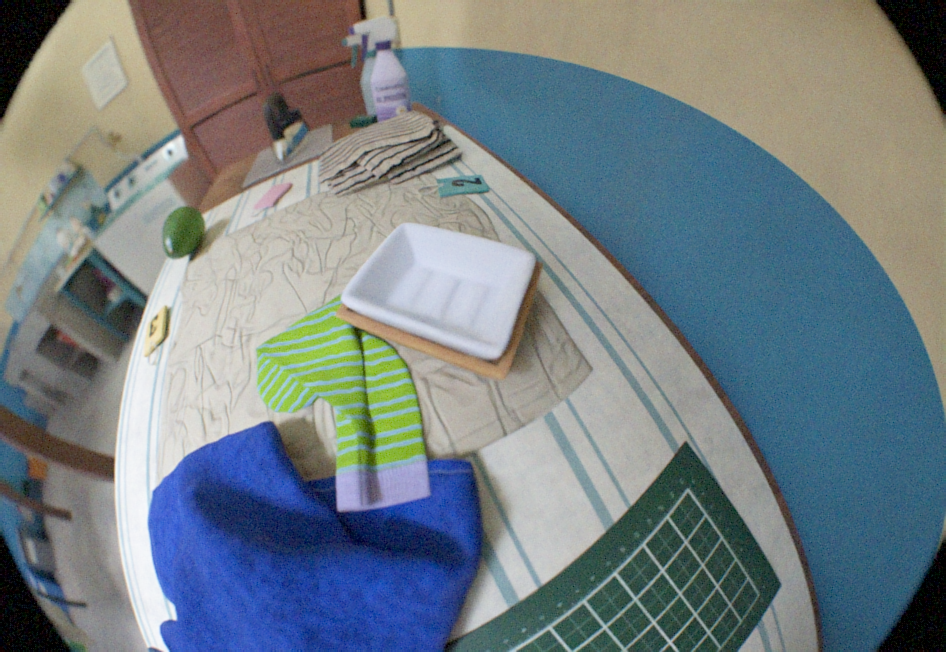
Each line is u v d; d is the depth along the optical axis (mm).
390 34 318
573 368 178
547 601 103
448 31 335
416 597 81
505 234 259
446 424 161
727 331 168
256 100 790
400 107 437
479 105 380
